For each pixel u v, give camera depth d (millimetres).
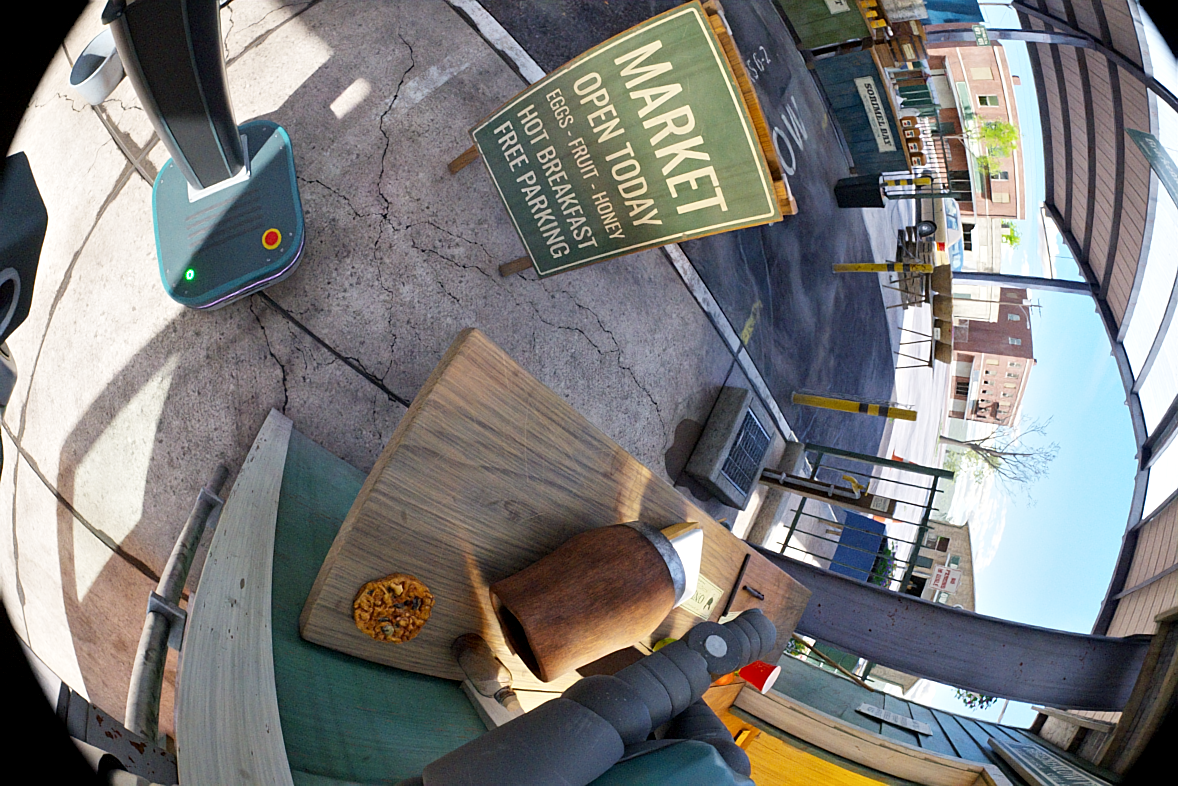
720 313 2153
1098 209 2973
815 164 3022
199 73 200
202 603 164
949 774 390
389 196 1009
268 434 651
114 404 477
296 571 339
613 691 71
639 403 1806
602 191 938
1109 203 2516
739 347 2329
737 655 89
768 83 2413
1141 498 1929
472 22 1027
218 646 144
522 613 283
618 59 702
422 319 1143
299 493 550
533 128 899
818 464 2768
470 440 346
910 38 2111
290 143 618
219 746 71
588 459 440
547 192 1008
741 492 2216
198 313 672
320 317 931
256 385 819
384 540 296
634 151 836
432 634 328
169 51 119
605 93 768
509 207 1093
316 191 855
